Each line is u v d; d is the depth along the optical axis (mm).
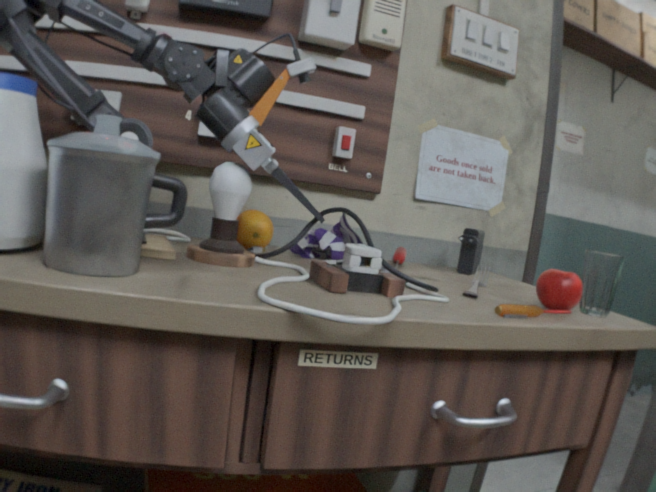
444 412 523
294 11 867
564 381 590
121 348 439
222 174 640
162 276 510
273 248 896
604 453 656
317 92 900
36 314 395
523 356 563
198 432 469
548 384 582
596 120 2483
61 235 443
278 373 483
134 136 604
